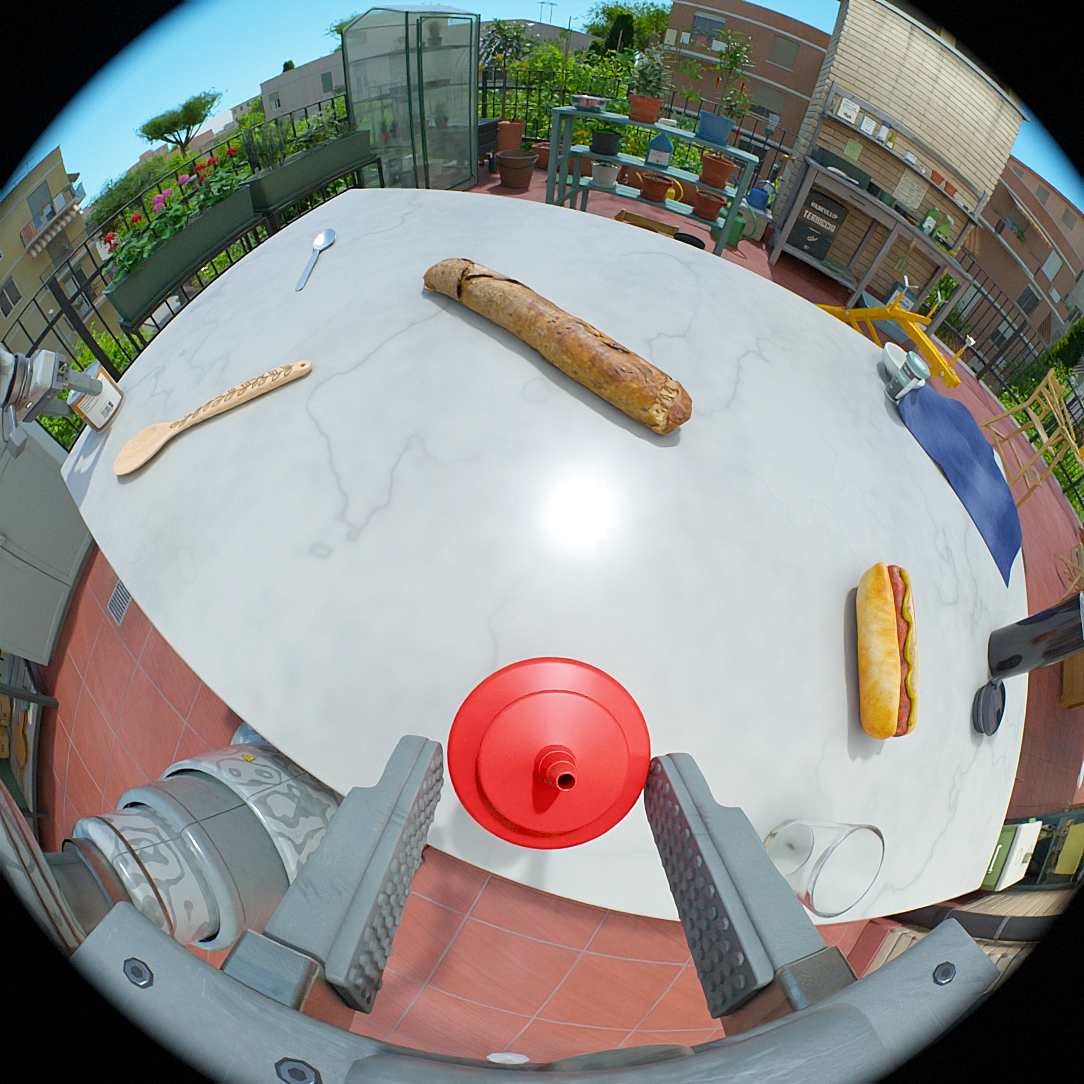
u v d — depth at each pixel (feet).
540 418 1.092
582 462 1.043
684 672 0.842
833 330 1.511
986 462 1.254
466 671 0.815
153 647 2.805
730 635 0.882
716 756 0.765
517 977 1.961
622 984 1.933
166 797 0.814
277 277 1.400
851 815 0.683
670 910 0.603
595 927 2.250
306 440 1.020
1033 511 4.937
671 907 0.606
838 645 0.882
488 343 1.208
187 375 1.128
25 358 0.392
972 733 0.748
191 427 1.023
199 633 0.771
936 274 4.896
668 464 1.062
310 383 1.109
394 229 1.573
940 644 0.890
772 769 0.750
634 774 0.304
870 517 1.061
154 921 0.317
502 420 1.081
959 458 1.263
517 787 0.266
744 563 0.960
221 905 0.637
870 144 3.460
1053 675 3.121
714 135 3.057
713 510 1.016
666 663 0.849
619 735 0.287
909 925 1.454
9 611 1.441
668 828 0.245
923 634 0.903
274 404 1.070
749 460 1.096
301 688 0.760
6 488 1.315
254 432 1.024
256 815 1.144
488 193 6.960
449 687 0.798
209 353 1.178
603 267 1.467
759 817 0.700
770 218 6.475
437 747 0.296
